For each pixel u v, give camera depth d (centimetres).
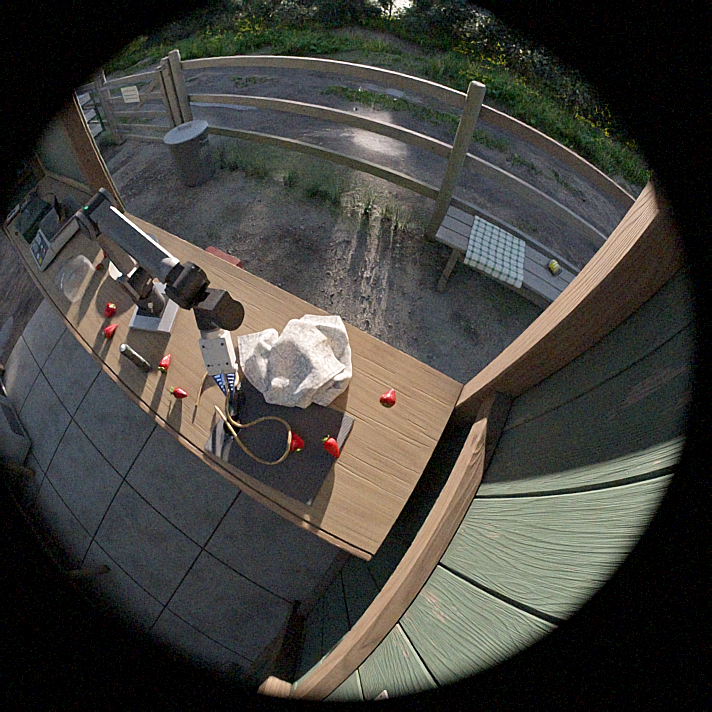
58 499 129.8
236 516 141.6
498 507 40.7
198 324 62.2
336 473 71.0
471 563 36.4
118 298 89.5
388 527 65.5
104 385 166.6
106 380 168.1
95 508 132.8
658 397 18.3
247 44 475.1
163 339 83.8
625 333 28.4
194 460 152.6
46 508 124.6
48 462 139.5
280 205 230.8
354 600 71.2
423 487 89.3
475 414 74.6
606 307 30.0
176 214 228.6
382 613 41.7
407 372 81.9
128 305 88.4
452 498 51.4
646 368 21.9
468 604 28.8
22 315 187.2
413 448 73.7
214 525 138.4
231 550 133.2
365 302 195.7
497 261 156.2
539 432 42.0
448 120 313.4
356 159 201.1
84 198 115.3
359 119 170.2
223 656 100.4
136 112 231.1
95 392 164.1
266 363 77.2
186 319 86.7
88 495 135.6
